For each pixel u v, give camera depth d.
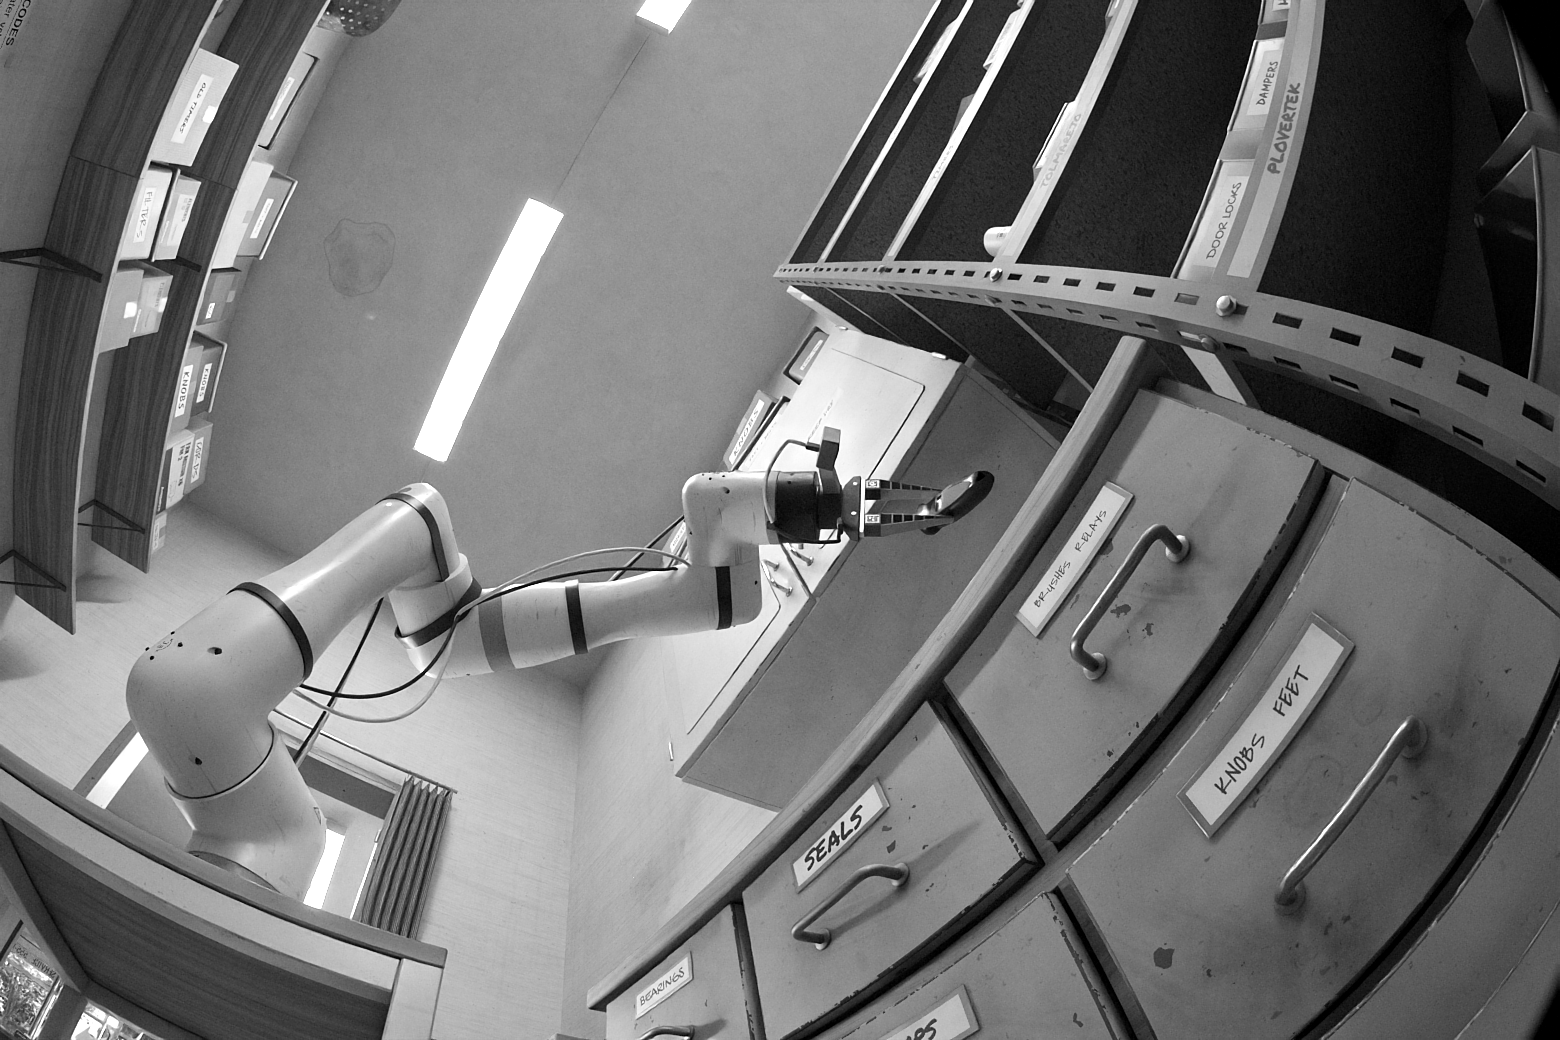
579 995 1.664
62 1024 0.360
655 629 0.899
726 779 1.168
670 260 2.493
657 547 3.045
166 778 0.467
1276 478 0.222
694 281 2.531
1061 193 0.538
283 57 1.378
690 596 0.885
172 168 1.249
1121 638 0.304
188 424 2.175
